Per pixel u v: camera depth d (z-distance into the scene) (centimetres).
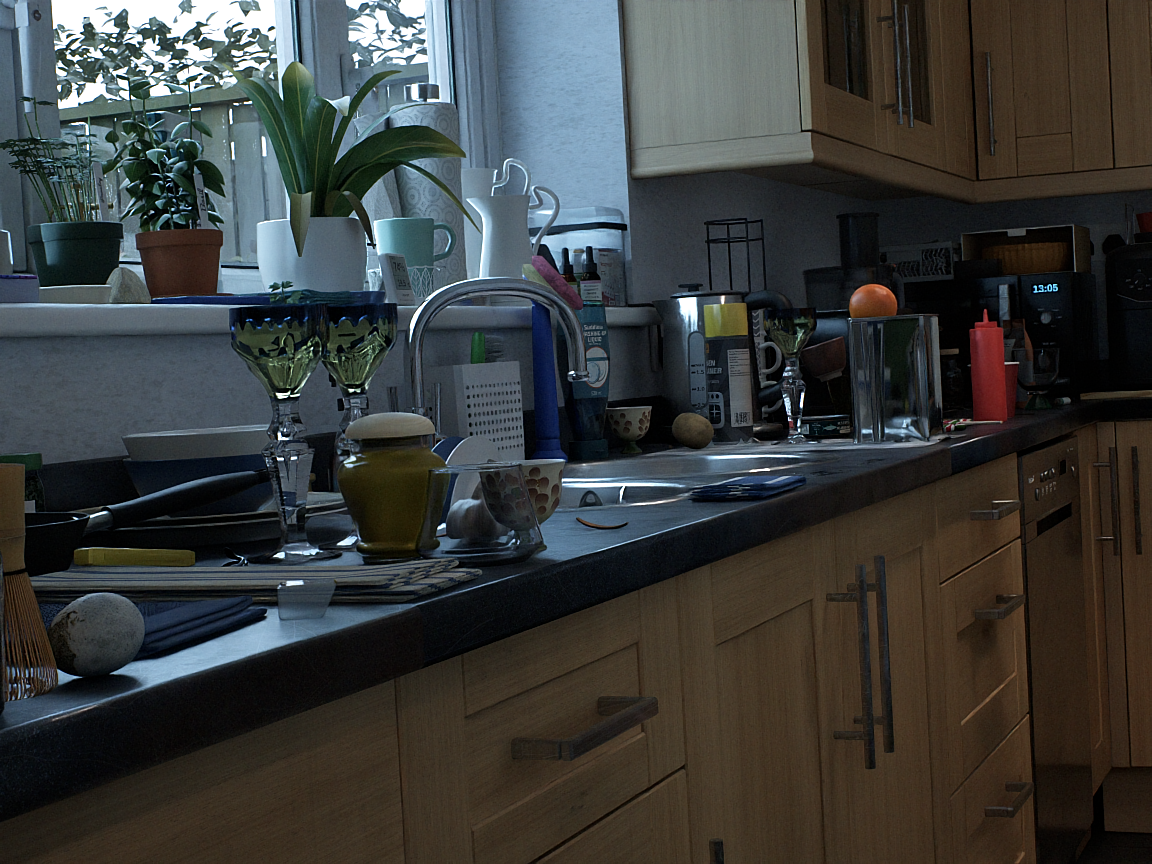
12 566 90.9
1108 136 417.1
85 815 90.4
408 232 260.6
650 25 319.6
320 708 110.2
